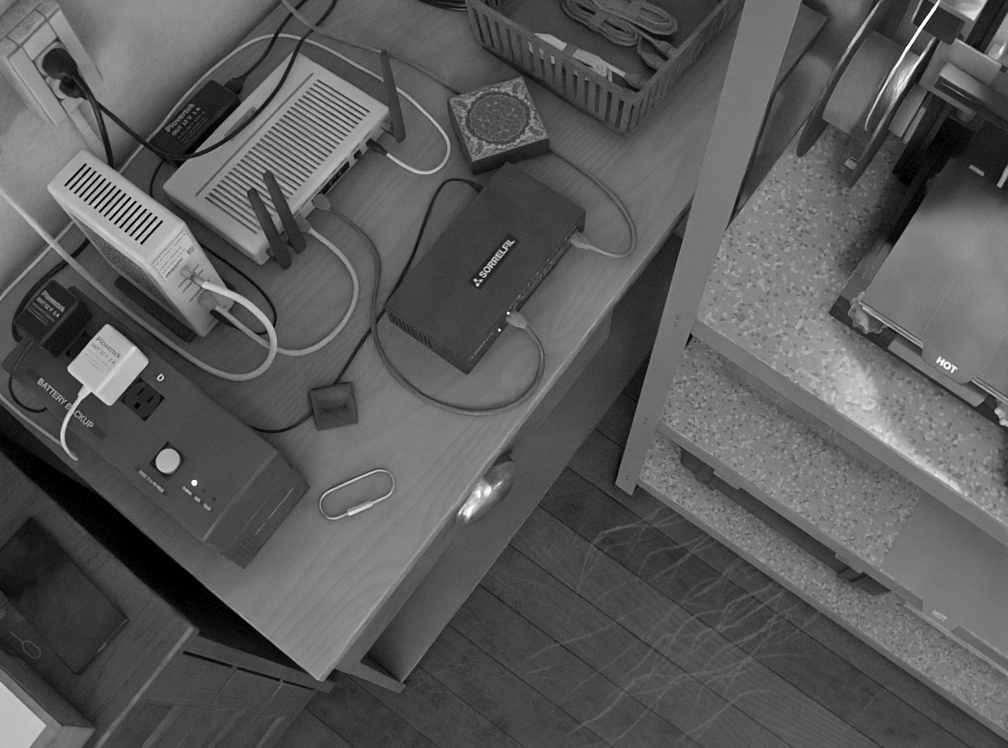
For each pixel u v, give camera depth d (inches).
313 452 40.46
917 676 60.73
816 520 51.60
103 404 35.52
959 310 36.52
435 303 40.78
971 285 36.87
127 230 35.94
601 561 67.65
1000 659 49.30
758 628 65.75
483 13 43.59
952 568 50.42
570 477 69.77
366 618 38.11
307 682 58.16
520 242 41.66
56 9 35.85
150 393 35.62
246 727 52.74
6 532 37.10
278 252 41.26
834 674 64.49
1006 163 41.01
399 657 62.73
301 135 44.16
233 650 43.11
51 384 35.84
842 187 43.31
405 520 39.39
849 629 61.95
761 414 53.73
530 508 65.95
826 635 65.42
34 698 32.25
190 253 37.21
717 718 63.76
